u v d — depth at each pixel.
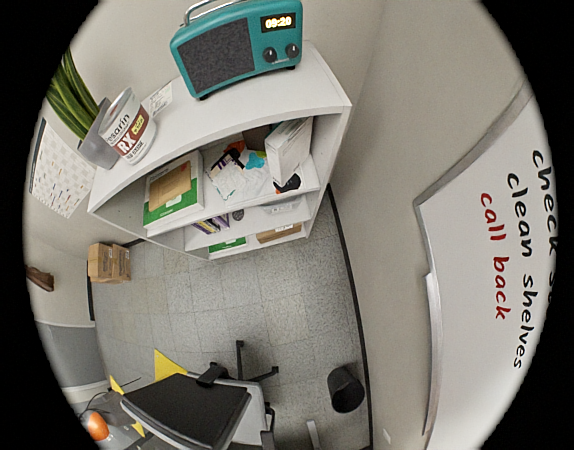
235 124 0.267
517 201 0.079
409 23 0.192
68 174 0.257
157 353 1.017
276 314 1.153
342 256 1.247
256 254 1.262
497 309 0.120
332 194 1.266
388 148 0.512
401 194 0.498
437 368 0.290
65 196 0.307
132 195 0.480
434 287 0.357
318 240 1.280
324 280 1.207
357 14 0.275
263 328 1.128
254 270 1.233
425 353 0.383
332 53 0.411
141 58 0.219
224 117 0.274
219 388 0.509
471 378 0.138
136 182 0.508
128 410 0.159
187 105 0.293
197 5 0.125
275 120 0.283
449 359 0.251
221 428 0.271
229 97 0.289
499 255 0.135
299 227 1.102
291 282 1.209
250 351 1.082
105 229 0.829
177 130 0.274
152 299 1.159
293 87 0.290
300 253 1.259
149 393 0.293
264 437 0.402
